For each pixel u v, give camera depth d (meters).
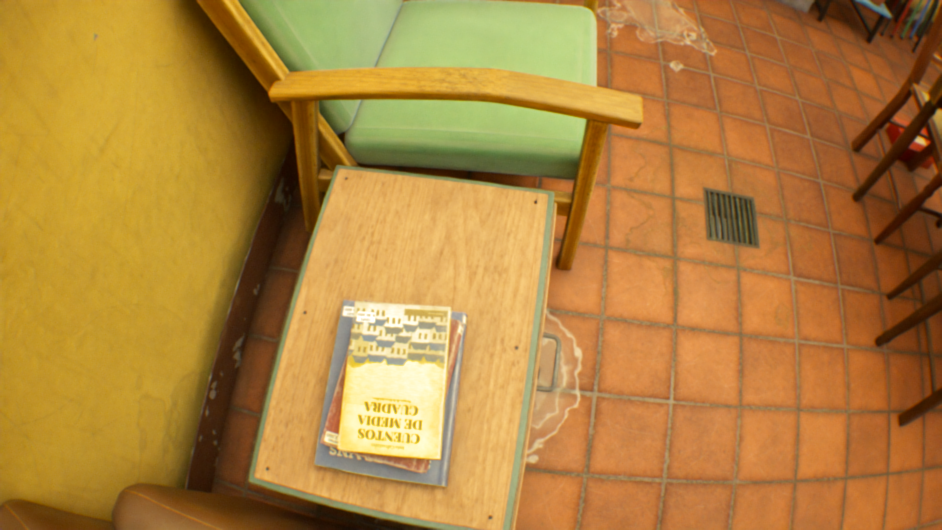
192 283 1.016
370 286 0.879
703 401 1.220
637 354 1.280
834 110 1.684
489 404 0.793
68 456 0.611
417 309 0.779
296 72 0.922
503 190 0.959
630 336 1.300
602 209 1.462
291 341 0.836
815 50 1.850
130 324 0.804
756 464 1.139
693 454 1.162
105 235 0.710
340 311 0.859
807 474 1.113
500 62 1.134
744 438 1.172
